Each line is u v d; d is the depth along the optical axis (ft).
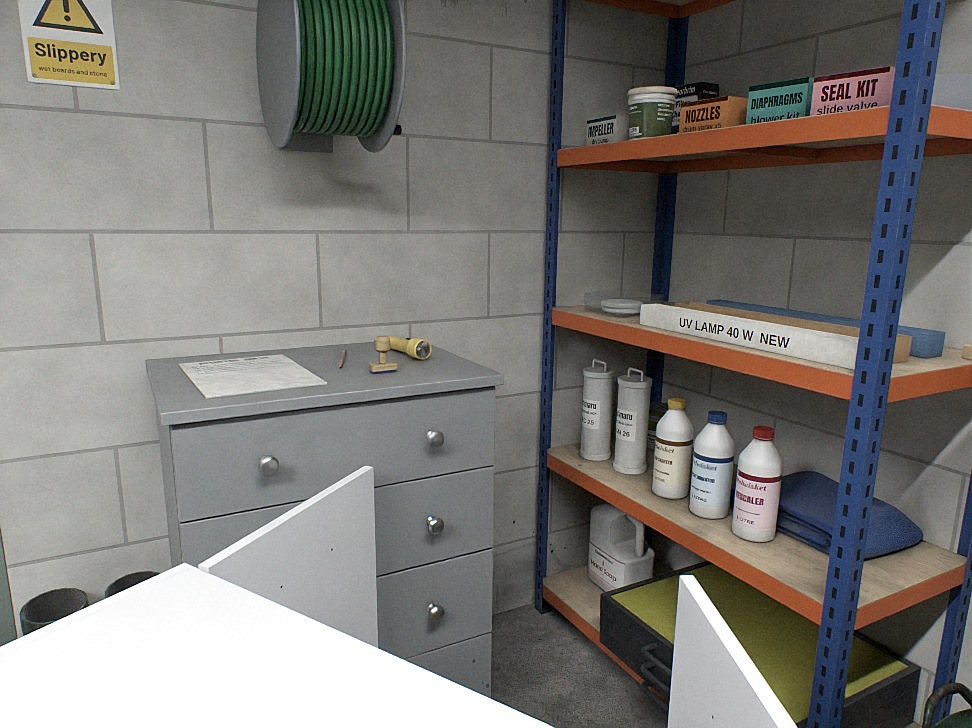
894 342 3.539
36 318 4.422
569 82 5.947
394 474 4.270
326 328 5.349
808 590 4.084
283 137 4.212
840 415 5.237
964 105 4.002
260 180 4.902
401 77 4.096
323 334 5.347
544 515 6.520
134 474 4.891
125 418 4.790
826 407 5.335
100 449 4.754
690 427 5.282
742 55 5.709
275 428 3.851
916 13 3.190
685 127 4.874
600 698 5.580
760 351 4.257
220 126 4.710
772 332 4.218
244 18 4.649
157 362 4.678
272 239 5.022
